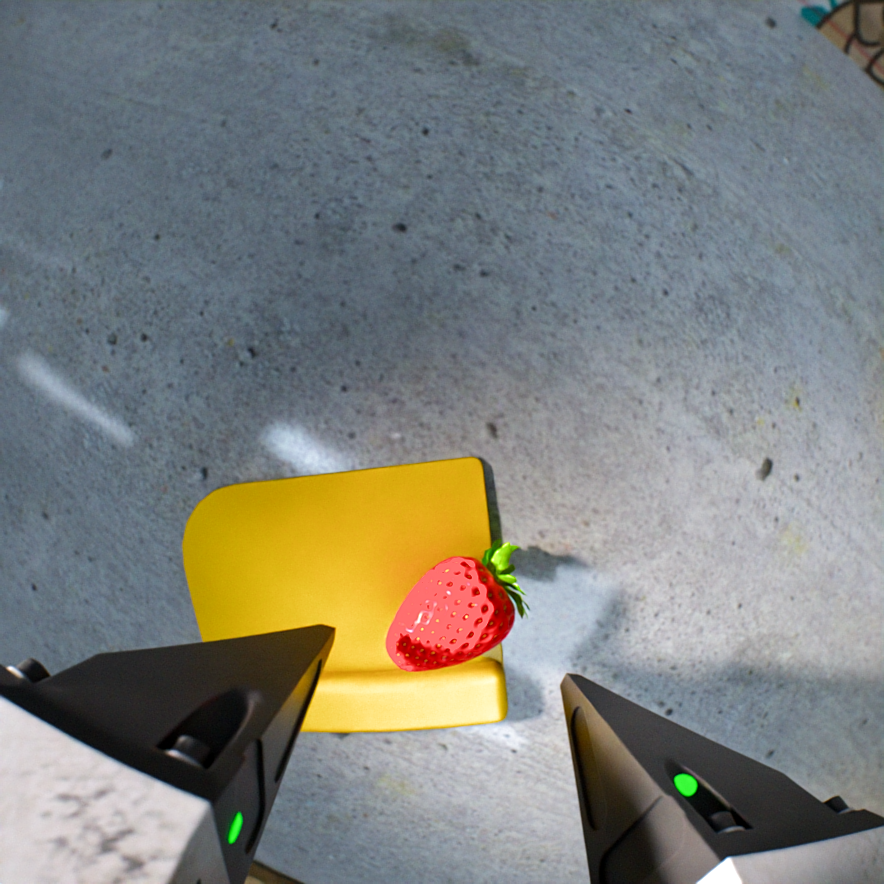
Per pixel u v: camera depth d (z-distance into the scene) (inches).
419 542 5.26
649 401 5.27
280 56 4.92
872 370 5.22
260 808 1.97
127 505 5.38
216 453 5.32
